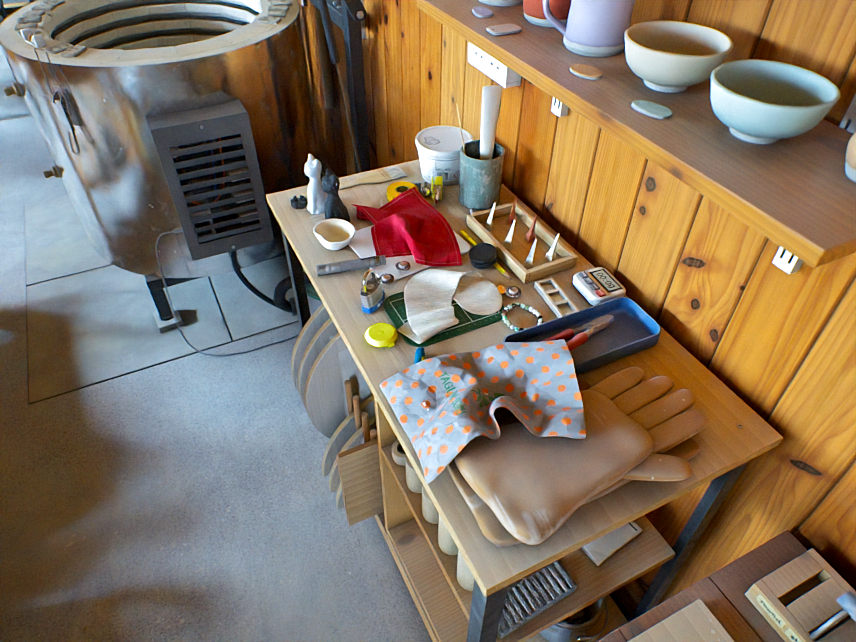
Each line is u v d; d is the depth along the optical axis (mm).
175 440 1708
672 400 824
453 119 1444
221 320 2060
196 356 1944
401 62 1616
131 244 1843
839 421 756
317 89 2412
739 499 958
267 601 1389
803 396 793
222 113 1570
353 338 949
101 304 2112
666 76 656
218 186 1745
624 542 1047
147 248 1841
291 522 1532
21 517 1534
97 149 1626
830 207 519
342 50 2006
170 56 1517
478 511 715
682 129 623
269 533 1510
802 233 490
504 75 1133
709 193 556
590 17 742
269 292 2168
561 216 1164
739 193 534
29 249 2337
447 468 779
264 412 1784
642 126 627
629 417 789
